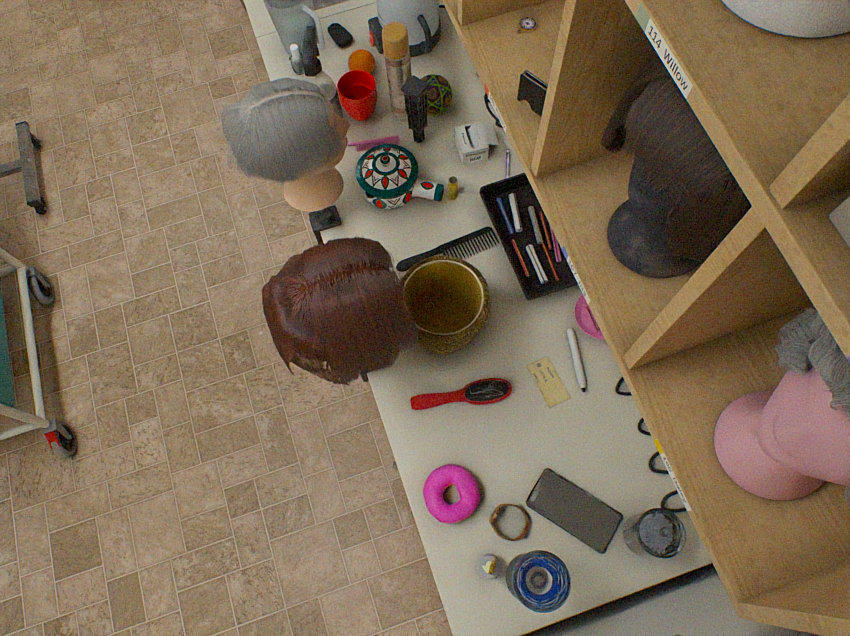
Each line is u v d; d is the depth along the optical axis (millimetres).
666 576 1120
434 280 1242
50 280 2344
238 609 1927
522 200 1392
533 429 1219
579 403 1233
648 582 1118
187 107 2592
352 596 1925
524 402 1238
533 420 1225
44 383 2205
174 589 1954
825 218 412
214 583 1955
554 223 845
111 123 2581
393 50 1277
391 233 1380
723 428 727
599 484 1179
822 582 629
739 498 714
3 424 2160
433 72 1527
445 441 1219
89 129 2575
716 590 988
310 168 1093
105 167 2507
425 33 1436
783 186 406
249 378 2179
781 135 435
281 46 1575
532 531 1155
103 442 2124
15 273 2360
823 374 483
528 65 937
